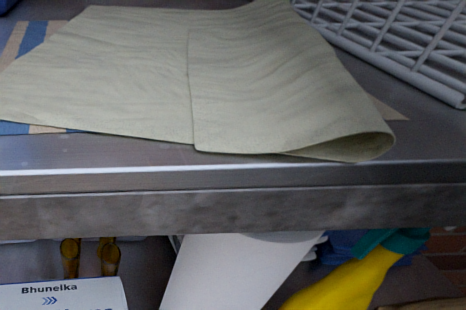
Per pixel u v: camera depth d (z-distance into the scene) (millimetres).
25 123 158
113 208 149
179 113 161
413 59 219
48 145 146
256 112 159
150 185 140
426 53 180
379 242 279
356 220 161
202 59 212
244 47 220
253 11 283
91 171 133
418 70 198
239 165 134
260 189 144
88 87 184
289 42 194
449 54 217
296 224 162
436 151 140
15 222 154
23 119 158
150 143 146
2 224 154
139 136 147
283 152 137
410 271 524
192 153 140
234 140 143
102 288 421
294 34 201
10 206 146
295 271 526
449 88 171
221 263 271
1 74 200
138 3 343
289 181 141
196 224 160
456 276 1039
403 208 156
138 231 162
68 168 133
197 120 154
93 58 219
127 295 496
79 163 135
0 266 538
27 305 404
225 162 135
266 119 153
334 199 150
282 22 237
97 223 156
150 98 174
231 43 232
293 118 146
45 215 151
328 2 323
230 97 170
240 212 154
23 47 241
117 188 140
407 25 266
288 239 237
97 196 143
